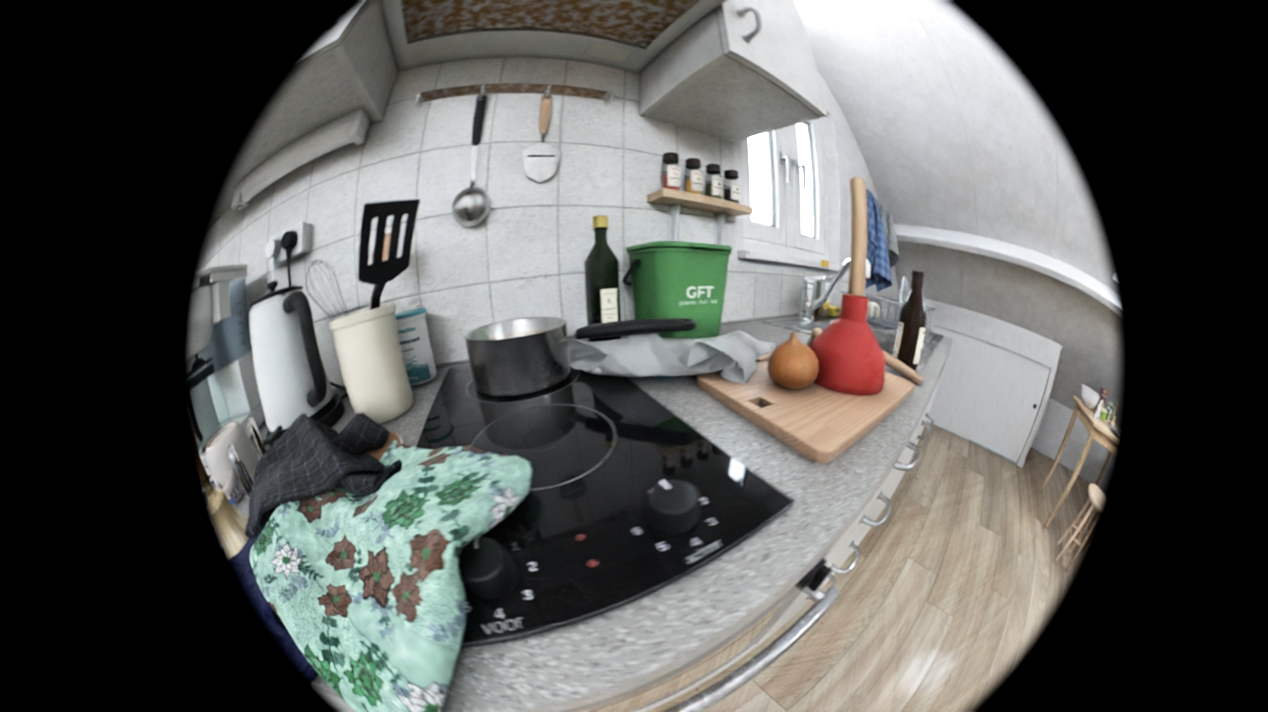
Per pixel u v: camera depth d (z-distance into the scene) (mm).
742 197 750
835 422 264
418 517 110
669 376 431
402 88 222
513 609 103
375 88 148
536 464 226
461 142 364
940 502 949
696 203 608
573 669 79
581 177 518
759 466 232
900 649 371
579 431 280
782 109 427
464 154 378
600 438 269
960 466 1140
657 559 144
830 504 178
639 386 401
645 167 578
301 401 177
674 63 366
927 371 438
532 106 403
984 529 626
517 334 466
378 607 59
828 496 186
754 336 682
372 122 219
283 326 145
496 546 122
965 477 1032
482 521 126
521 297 540
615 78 453
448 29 150
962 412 1419
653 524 167
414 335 372
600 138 503
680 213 661
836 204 1048
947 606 412
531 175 456
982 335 1194
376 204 158
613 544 155
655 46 359
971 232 845
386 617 56
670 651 92
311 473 101
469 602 99
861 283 321
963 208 785
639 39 335
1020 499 598
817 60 684
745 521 169
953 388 1496
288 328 155
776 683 440
